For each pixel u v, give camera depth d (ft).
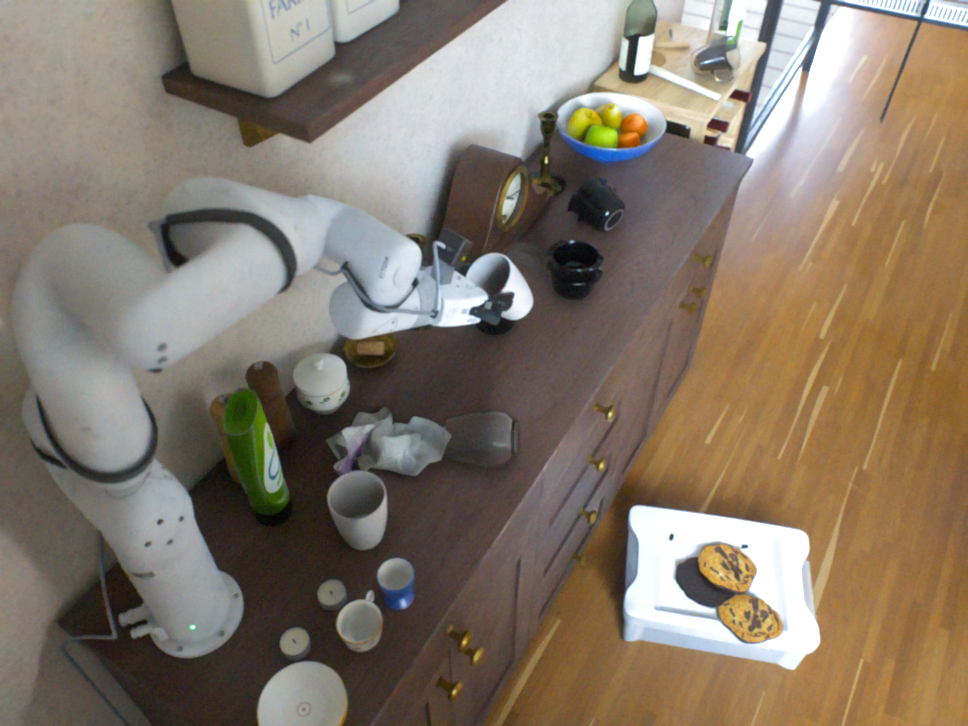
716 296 9.198
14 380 3.015
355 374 4.649
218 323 2.394
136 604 3.679
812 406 8.053
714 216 5.657
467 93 5.125
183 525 3.011
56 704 3.915
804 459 7.605
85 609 3.665
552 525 5.048
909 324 8.844
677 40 7.317
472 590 3.990
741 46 7.219
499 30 5.175
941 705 6.030
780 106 12.106
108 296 2.228
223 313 2.385
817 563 6.854
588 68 6.698
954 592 6.656
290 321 4.396
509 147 5.957
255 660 3.492
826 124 11.737
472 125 5.340
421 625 3.593
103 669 4.128
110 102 2.923
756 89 9.250
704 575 6.227
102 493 2.890
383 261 3.170
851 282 9.336
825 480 7.438
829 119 11.832
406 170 4.841
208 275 2.294
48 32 2.627
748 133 9.771
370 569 3.787
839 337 8.719
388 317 3.381
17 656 3.567
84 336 2.455
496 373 4.641
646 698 6.092
